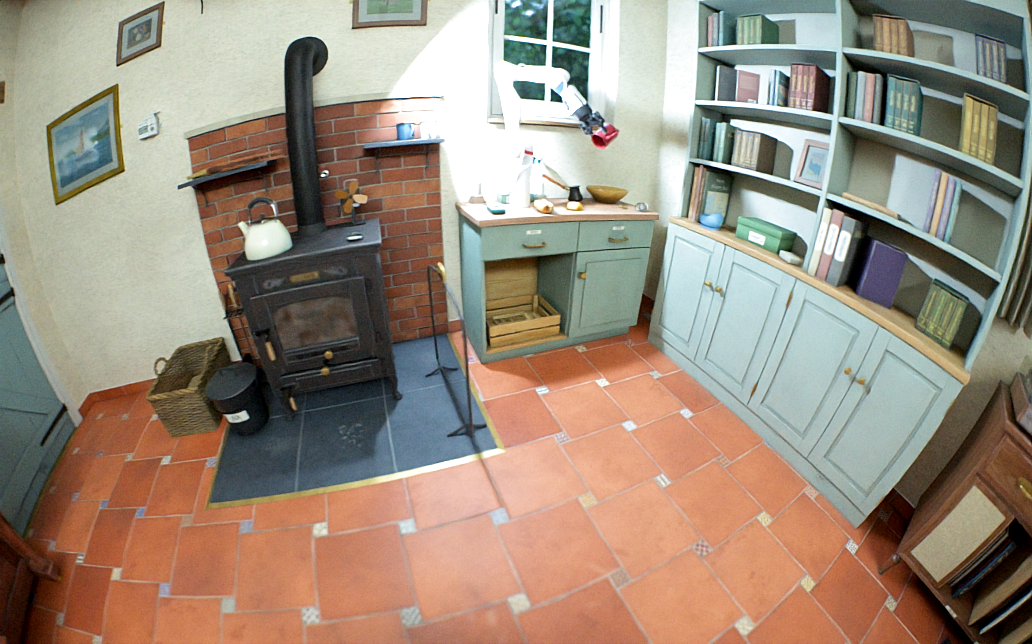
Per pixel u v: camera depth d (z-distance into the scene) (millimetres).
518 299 2119
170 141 1005
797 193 1274
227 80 1013
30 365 681
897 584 627
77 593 372
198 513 927
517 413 1585
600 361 1950
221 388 1185
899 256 790
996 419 393
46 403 779
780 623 692
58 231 776
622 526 1093
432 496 1187
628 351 2043
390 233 1728
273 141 1259
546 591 899
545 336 1954
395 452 1346
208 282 1426
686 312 1782
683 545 1008
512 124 1481
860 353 913
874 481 845
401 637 741
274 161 1279
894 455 773
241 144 1193
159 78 809
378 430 1443
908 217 791
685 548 997
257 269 1066
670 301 1884
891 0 389
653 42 1670
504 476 1284
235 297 1441
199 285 1407
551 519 1125
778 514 1055
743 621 734
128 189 978
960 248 596
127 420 1217
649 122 1957
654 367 1908
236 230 1374
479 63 1464
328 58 1183
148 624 480
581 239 1688
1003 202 363
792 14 894
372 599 830
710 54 1271
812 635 617
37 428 669
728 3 1048
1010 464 283
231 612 662
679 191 2029
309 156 1200
